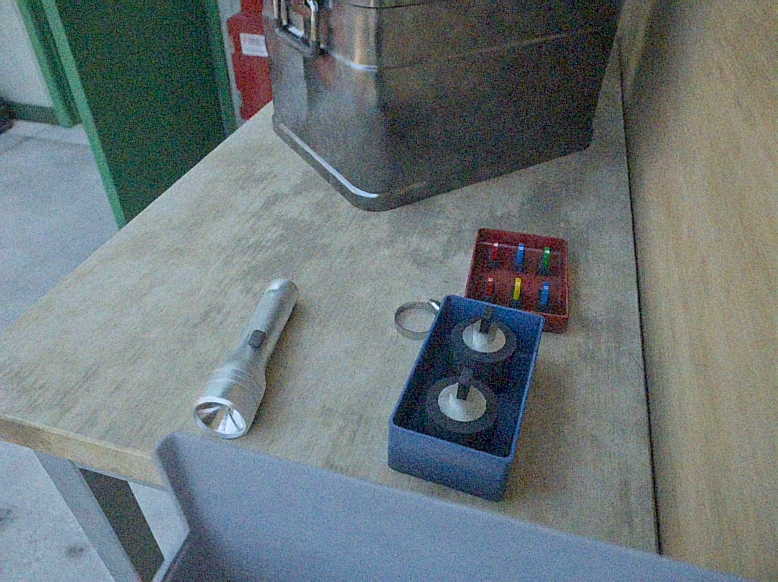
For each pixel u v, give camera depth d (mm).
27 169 2624
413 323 538
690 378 386
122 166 1963
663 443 417
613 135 866
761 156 337
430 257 619
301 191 722
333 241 639
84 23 1697
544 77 705
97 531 626
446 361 497
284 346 512
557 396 473
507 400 465
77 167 2647
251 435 439
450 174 713
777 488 250
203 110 2486
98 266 597
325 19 613
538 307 543
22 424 446
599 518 391
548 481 412
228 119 2668
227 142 826
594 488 409
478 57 635
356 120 627
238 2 2338
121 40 1877
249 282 581
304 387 476
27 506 1360
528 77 691
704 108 477
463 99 657
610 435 444
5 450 1477
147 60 2033
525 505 398
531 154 768
